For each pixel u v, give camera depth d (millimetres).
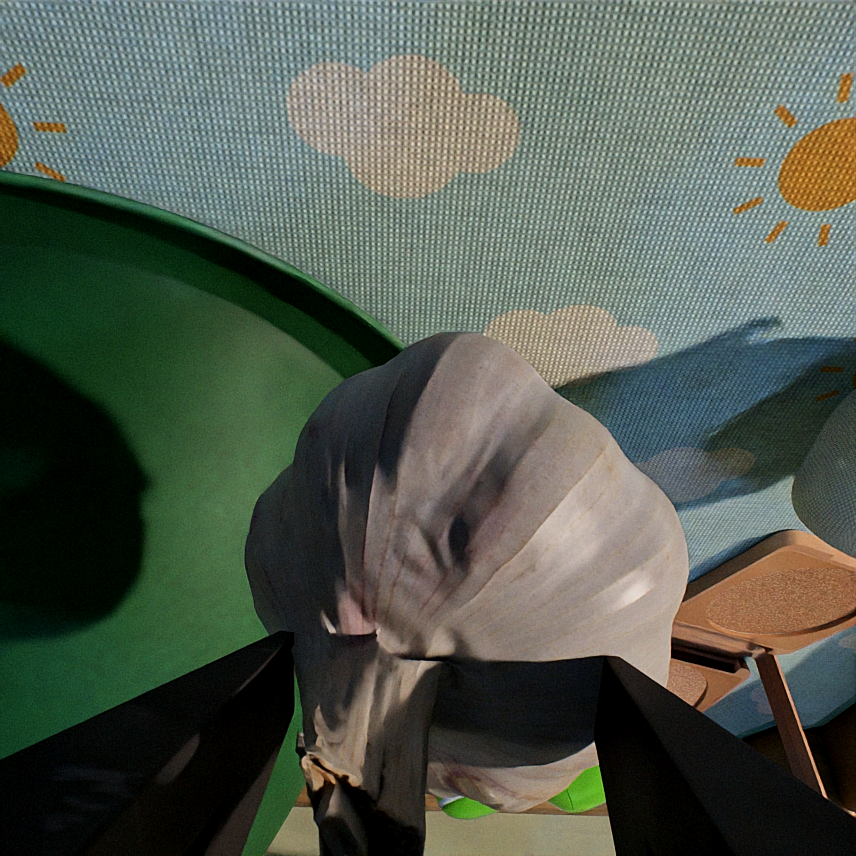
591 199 172
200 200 172
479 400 86
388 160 164
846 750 445
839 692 408
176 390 178
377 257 184
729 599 312
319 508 86
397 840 57
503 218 176
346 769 58
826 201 172
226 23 142
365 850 55
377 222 176
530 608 80
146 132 159
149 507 175
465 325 201
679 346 207
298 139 160
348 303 178
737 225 177
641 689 74
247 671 73
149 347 177
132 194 170
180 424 178
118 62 148
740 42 145
